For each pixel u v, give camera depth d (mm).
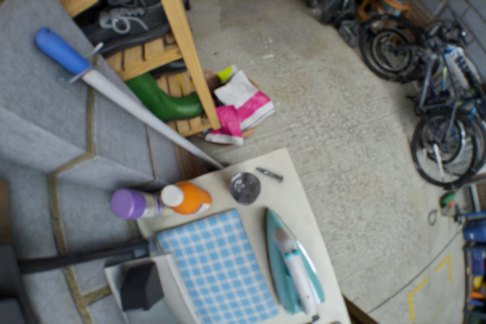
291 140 1500
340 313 403
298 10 1975
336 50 1783
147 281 241
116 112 321
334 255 1253
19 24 75
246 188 413
